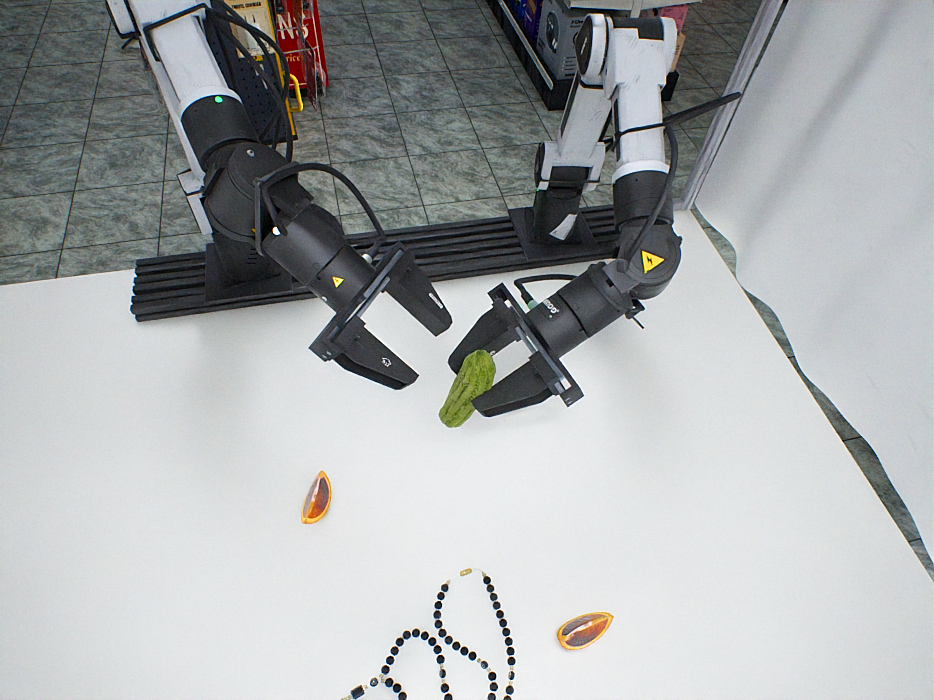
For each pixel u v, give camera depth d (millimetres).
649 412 859
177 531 715
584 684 647
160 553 698
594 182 900
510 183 2501
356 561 708
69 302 907
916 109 690
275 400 830
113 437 781
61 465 753
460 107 2812
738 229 1056
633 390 880
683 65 3193
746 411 871
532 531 744
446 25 3280
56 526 708
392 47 3101
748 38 878
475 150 2621
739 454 828
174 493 742
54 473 746
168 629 651
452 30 3251
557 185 912
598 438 828
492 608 687
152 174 2390
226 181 495
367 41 3122
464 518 748
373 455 791
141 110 2640
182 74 526
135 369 844
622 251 561
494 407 574
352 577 697
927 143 687
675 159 535
